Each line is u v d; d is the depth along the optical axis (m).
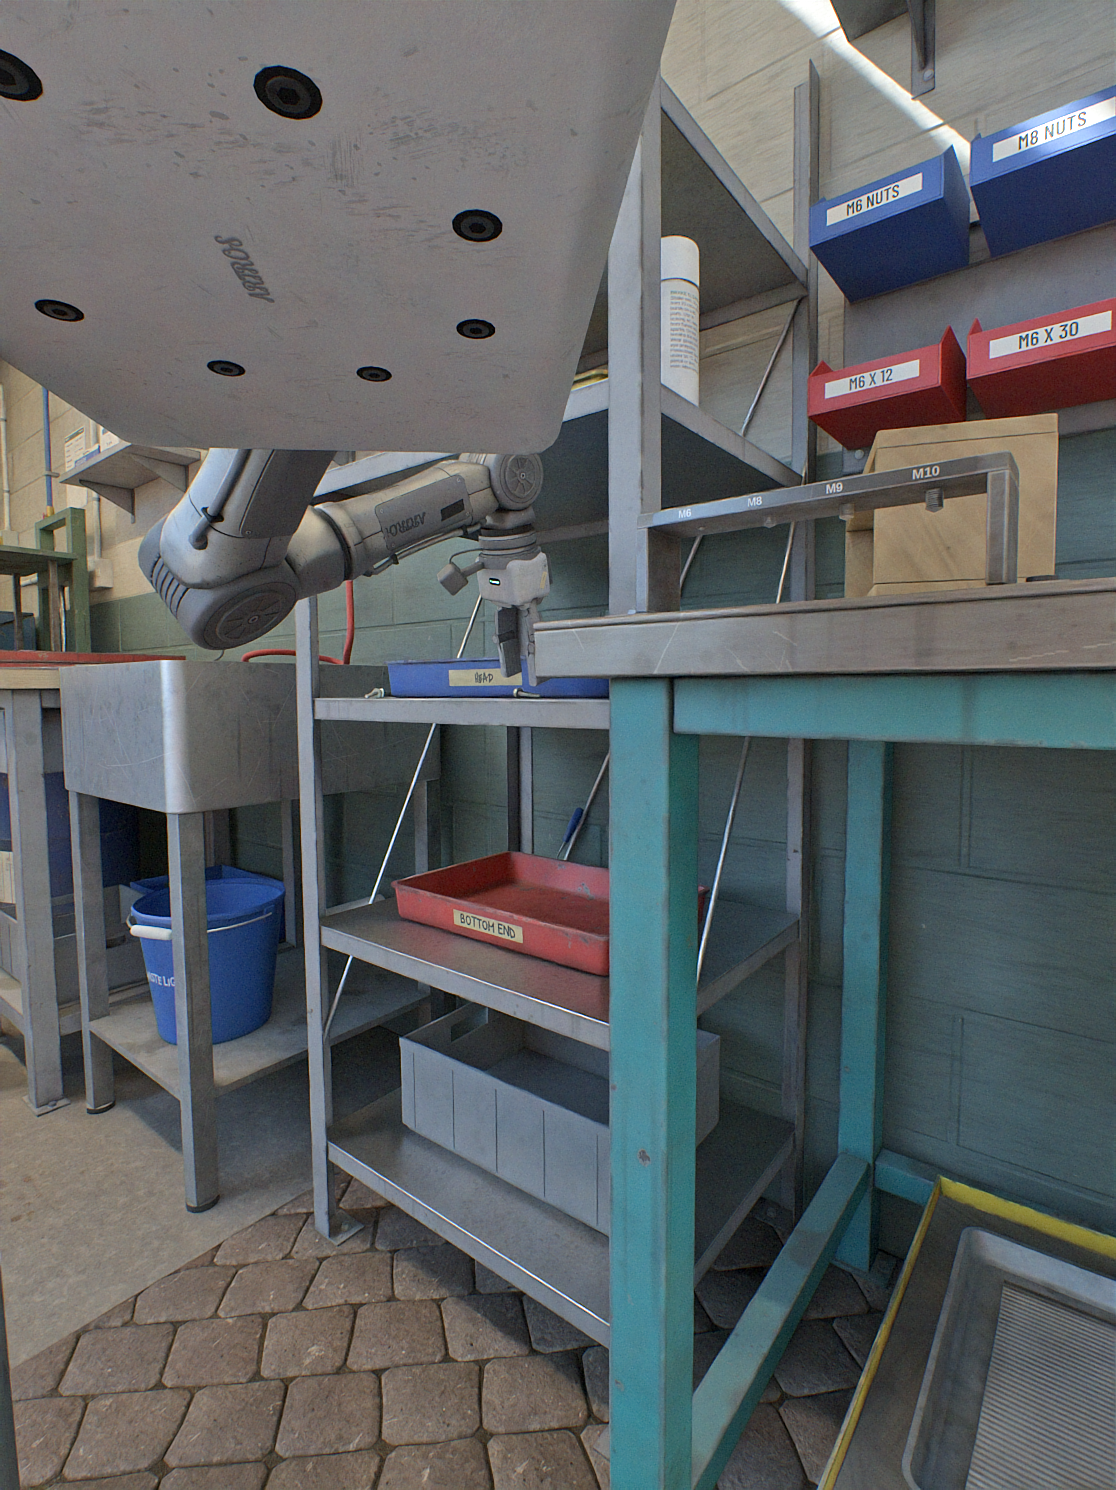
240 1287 1.010
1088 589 0.317
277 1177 1.243
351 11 0.105
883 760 0.972
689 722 0.494
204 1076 1.157
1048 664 0.329
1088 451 0.865
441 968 0.907
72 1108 1.448
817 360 1.057
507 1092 0.978
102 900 1.426
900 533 0.494
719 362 1.154
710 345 1.162
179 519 0.512
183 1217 1.146
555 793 1.414
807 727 0.444
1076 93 0.850
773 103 1.077
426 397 0.249
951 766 0.979
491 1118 1.002
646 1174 0.530
